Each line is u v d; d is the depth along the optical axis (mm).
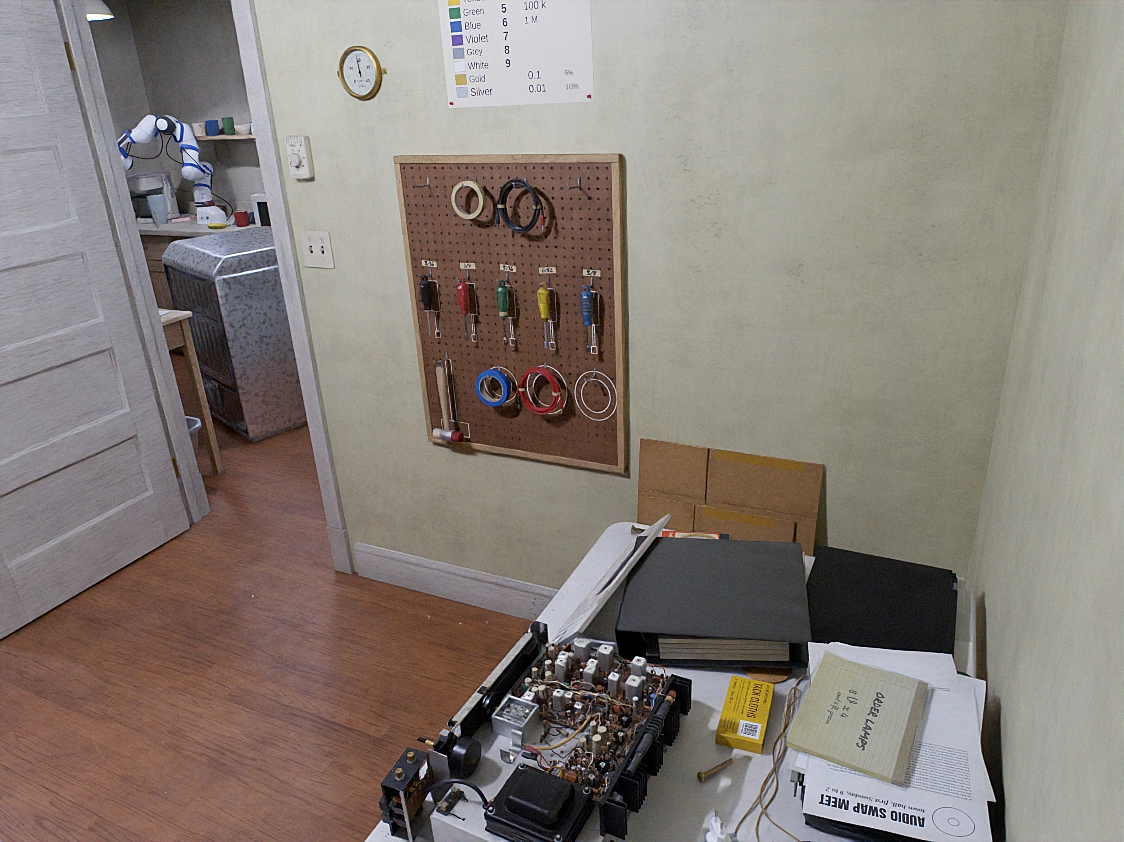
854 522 2078
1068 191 1202
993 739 1170
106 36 5246
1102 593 687
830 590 1500
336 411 2726
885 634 1377
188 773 2141
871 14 1628
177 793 2080
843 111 1720
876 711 1115
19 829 1987
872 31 1639
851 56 1673
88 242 2778
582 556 2511
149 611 2832
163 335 3161
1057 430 1024
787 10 1690
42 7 2519
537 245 2137
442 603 2803
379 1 2079
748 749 1188
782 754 1182
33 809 2045
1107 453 742
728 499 2178
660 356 2132
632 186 1985
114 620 2791
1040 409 1192
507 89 2023
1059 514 931
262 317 3991
